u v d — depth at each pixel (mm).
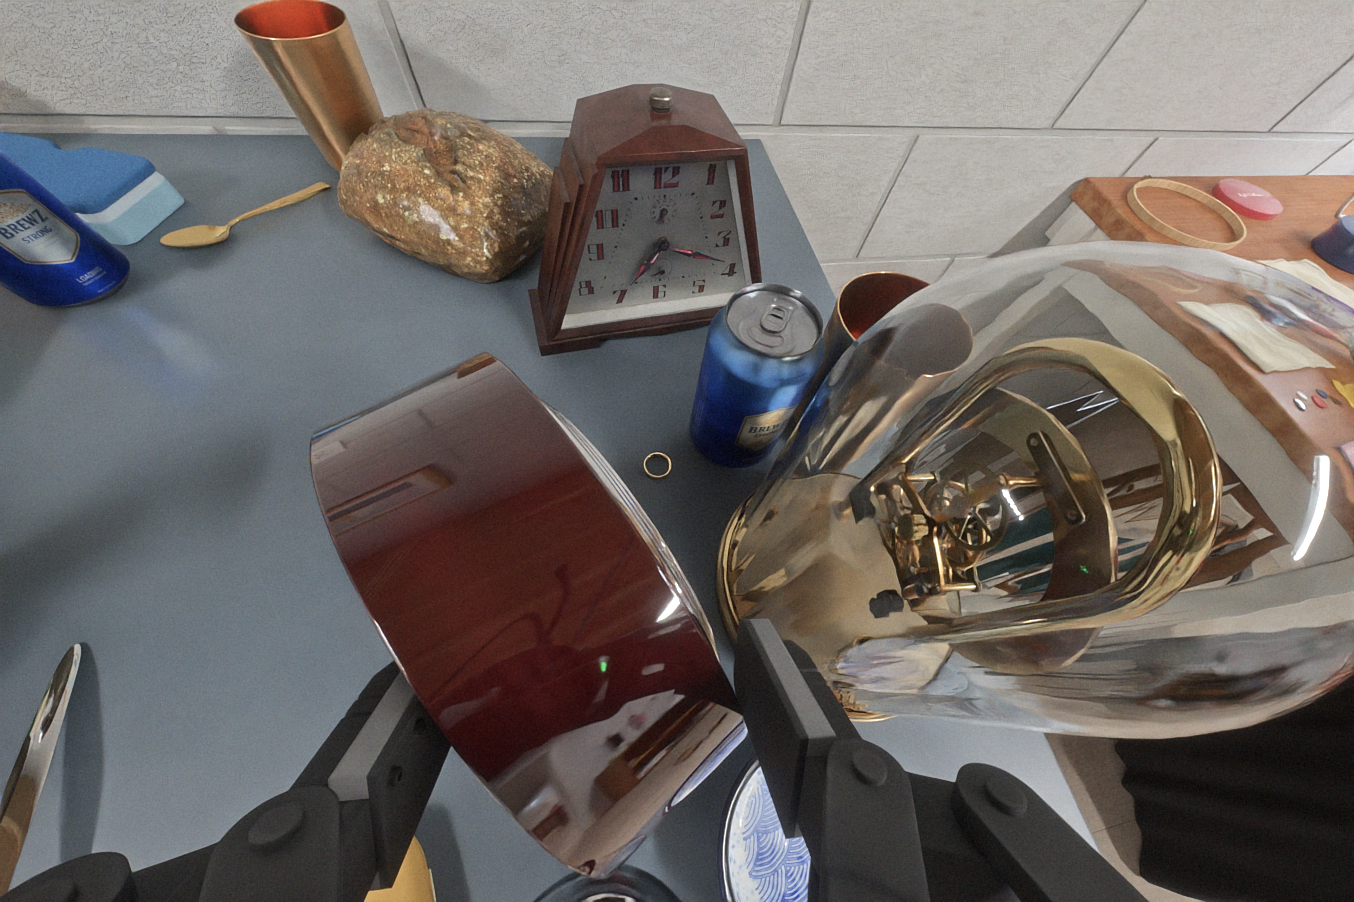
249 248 379
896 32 483
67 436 285
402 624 74
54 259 304
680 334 379
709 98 278
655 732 88
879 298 281
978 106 569
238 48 404
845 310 283
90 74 402
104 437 287
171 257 366
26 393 297
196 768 213
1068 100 587
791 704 81
